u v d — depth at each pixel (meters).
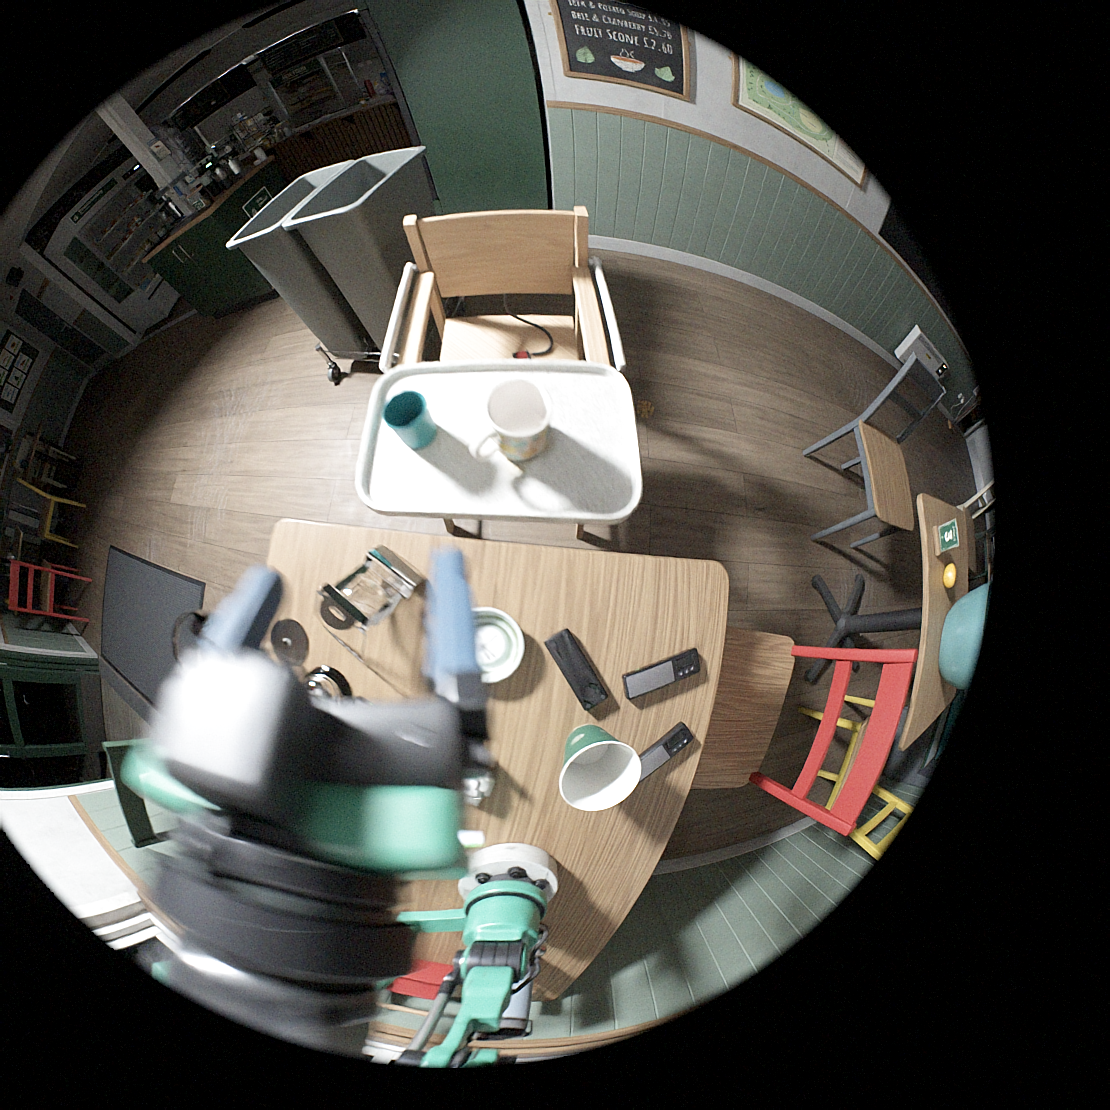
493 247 0.581
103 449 2.138
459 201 1.459
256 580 0.122
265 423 1.598
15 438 1.800
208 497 1.579
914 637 0.524
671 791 0.334
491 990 0.091
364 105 1.454
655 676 0.374
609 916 0.270
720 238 1.067
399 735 0.058
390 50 0.426
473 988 0.096
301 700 0.054
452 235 0.559
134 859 0.330
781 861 0.378
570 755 0.313
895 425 0.813
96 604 1.703
